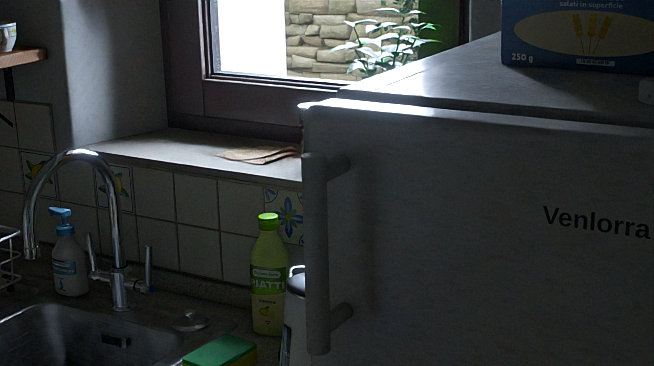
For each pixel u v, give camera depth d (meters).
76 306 1.786
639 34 0.938
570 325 0.786
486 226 0.802
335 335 0.914
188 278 1.813
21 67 1.919
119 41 1.929
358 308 0.892
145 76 1.991
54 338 1.819
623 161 0.728
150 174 1.804
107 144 1.923
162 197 1.803
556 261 0.778
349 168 0.854
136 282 1.737
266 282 1.619
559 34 0.982
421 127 0.809
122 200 1.859
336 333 0.913
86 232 1.781
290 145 1.881
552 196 0.765
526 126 0.770
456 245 0.821
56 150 1.928
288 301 1.310
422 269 0.845
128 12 1.932
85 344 1.789
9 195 2.026
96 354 1.779
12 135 1.972
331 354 0.923
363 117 0.837
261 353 1.588
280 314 1.632
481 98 0.858
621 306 0.759
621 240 0.745
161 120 2.045
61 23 1.839
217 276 1.784
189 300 1.807
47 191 1.963
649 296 0.745
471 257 0.817
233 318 1.724
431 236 0.831
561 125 0.768
